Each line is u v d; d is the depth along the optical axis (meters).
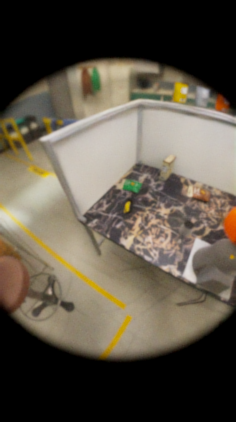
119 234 0.860
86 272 1.375
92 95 3.599
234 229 0.422
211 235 0.820
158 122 1.008
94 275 1.353
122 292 1.240
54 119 1.644
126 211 0.956
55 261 1.459
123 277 1.330
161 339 0.967
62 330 1.033
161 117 0.969
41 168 2.725
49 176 2.513
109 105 4.466
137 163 1.370
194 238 0.816
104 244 1.571
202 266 0.633
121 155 1.090
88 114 3.914
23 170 2.737
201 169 1.073
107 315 1.117
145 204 1.015
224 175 0.991
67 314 1.124
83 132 0.677
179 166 1.170
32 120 3.496
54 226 1.766
